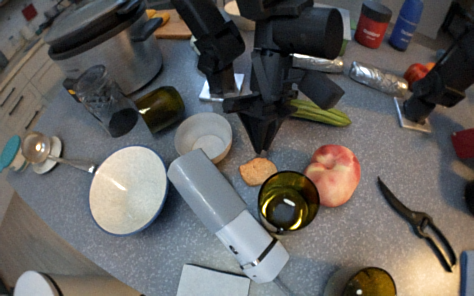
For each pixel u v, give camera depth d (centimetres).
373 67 40.9
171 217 32.7
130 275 27.8
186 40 59.7
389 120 38.3
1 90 88.0
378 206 29.9
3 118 94.6
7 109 96.7
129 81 44.4
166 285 27.0
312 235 29.2
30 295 40.1
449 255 22.7
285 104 31.3
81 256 111.4
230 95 43.7
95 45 33.1
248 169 35.2
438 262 22.7
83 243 30.7
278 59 24.5
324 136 37.8
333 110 36.4
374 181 32.2
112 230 25.7
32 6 113.4
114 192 32.5
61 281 52.2
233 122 41.2
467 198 25.8
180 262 28.8
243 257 23.9
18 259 106.4
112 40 34.6
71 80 40.2
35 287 42.2
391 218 28.5
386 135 36.6
